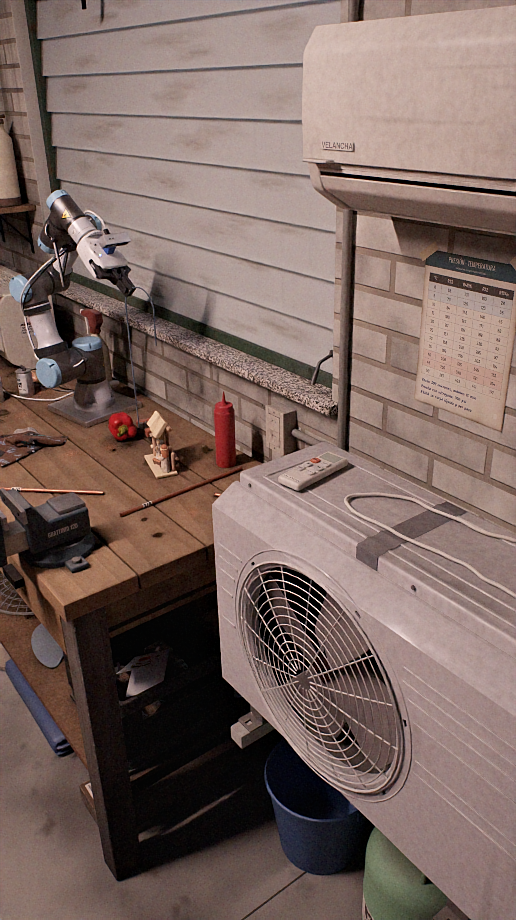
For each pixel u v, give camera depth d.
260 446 2.032
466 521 1.264
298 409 1.844
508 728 0.984
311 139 1.243
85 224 1.892
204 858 1.966
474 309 1.333
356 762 1.433
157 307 2.368
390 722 1.275
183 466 1.999
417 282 1.422
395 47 1.059
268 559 1.356
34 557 1.599
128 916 1.833
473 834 1.109
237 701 2.161
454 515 1.294
